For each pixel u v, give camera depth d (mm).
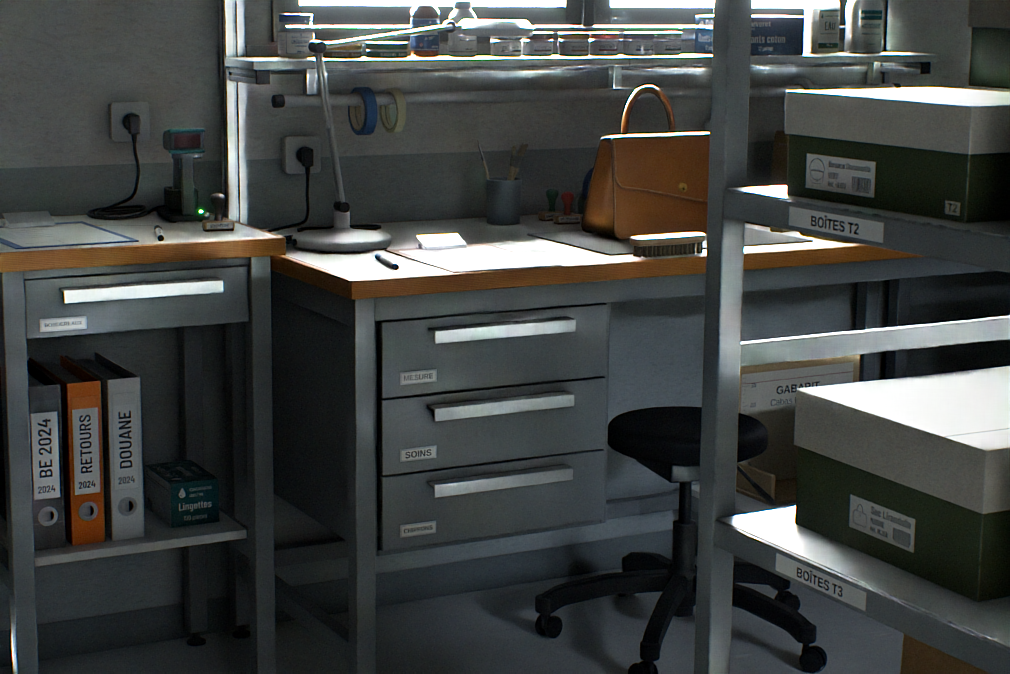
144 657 4002
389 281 3383
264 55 3916
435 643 4107
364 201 4158
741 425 4023
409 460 3507
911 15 4802
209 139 3963
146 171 3909
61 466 3543
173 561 4084
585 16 4370
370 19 4118
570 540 4572
